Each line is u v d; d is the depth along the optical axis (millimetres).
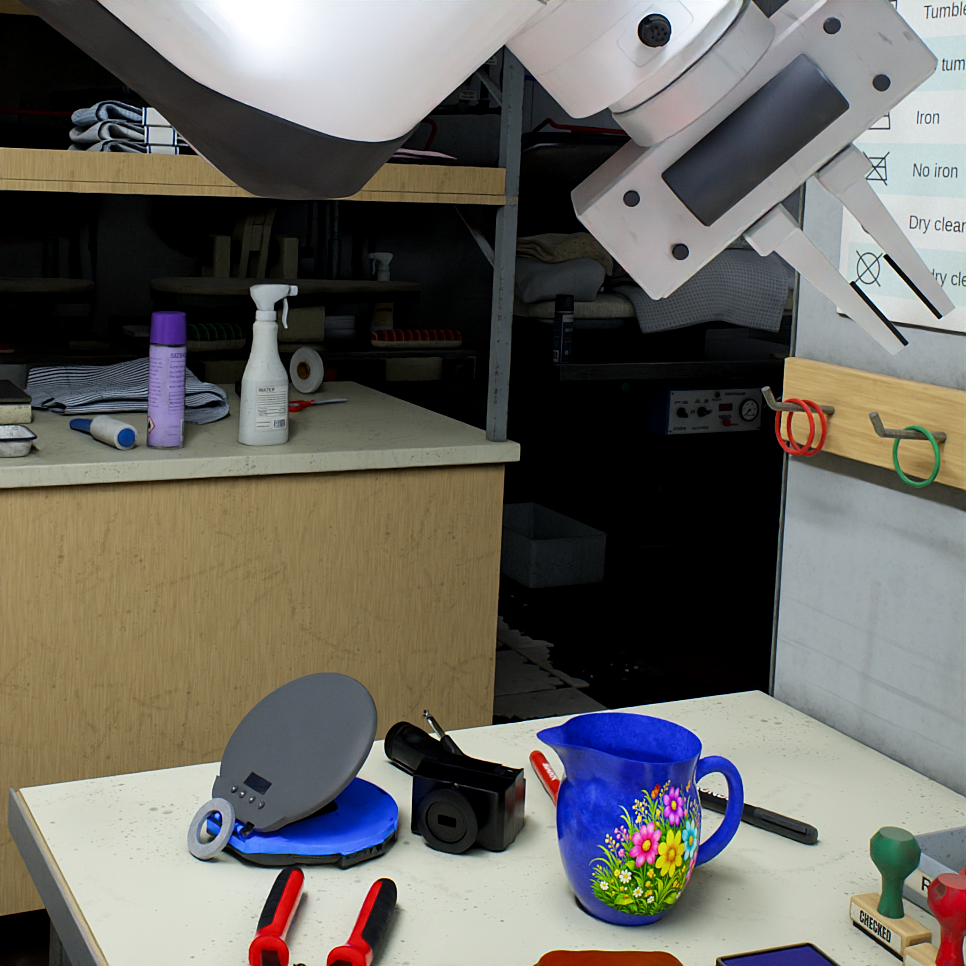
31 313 5519
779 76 537
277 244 5450
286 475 2634
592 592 5052
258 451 2620
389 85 444
